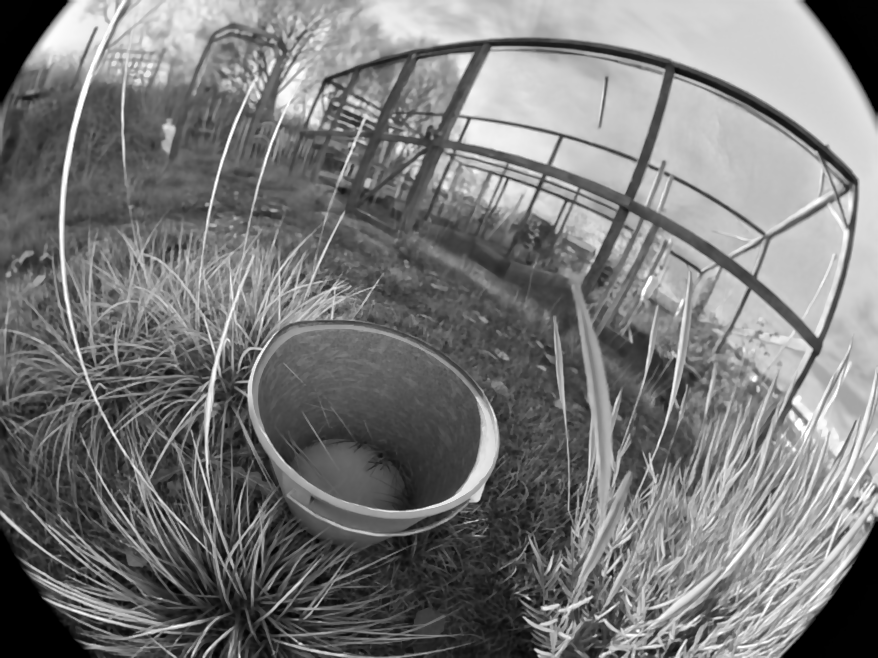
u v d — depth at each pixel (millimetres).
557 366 290
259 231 1225
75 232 412
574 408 947
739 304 1551
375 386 454
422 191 2064
